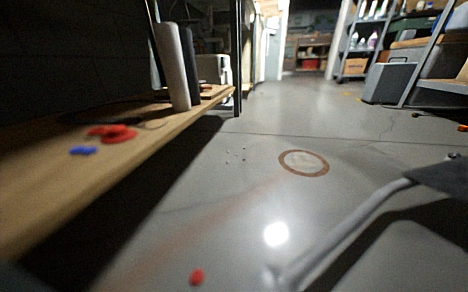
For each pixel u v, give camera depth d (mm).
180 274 305
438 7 2358
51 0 554
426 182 377
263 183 525
